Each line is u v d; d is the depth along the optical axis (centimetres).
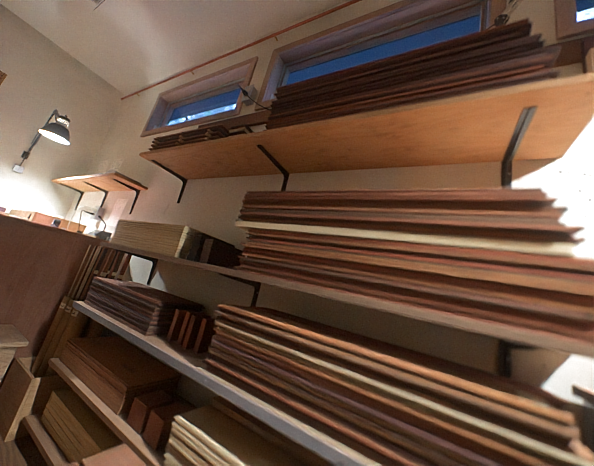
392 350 60.4
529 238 44.9
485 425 39.7
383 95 71.0
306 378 55.9
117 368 94.5
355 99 75.1
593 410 47.9
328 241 63.9
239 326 68.7
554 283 41.6
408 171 88.7
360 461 45.5
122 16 179.9
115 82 252.9
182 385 104.8
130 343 129.6
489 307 44.7
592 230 61.2
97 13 182.1
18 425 104.1
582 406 53.0
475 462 39.4
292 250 68.4
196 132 118.3
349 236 62.2
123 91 264.2
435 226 53.0
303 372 56.2
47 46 216.0
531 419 37.7
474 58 61.7
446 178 81.7
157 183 171.8
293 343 60.2
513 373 59.5
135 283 129.8
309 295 91.0
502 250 46.8
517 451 37.6
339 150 88.9
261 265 72.1
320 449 48.8
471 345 64.9
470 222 49.6
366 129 75.3
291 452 63.5
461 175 79.8
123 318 97.9
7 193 201.9
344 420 49.6
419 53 69.9
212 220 131.0
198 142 109.9
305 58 149.8
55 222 168.3
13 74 200.5
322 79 85.5
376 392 48.8
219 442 61.7
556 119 57.7
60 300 137.0
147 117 219.1
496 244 46.9
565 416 36.4
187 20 171.8
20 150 206.5
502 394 40.5
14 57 200.3
